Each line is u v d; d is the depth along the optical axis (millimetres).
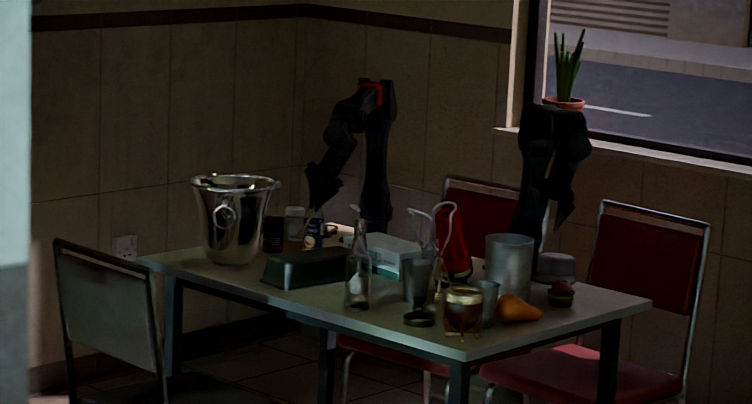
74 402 4224
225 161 6170
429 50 5969
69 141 5641
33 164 5549
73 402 4223
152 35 5825
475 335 3856
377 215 4677
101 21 5656
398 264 4344
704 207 5294
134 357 3973
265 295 4175
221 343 6306
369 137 4628
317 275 4269
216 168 6143
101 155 5749
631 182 5465
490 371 4645
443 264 4239
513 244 4192
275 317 6492
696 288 4627
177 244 6066
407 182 6108
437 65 5952
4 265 1231
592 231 5589
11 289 1236
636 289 4758
